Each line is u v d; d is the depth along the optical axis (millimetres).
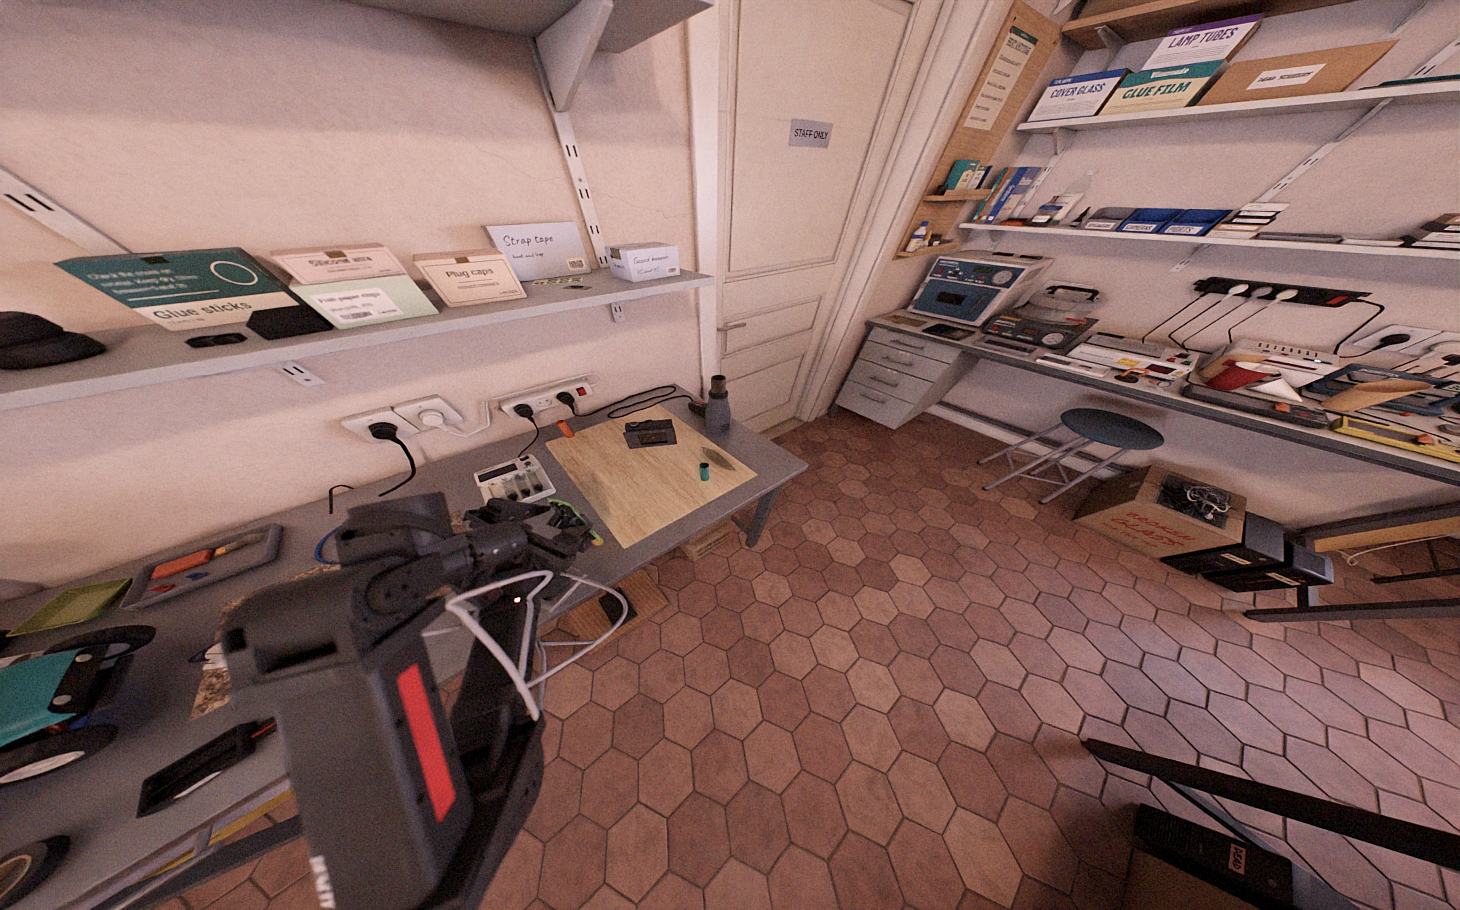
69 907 298
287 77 341
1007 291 1279
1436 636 1114
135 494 508
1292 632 1127
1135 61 1001
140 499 515
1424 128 791
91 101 297
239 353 322
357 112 379
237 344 341
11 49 267
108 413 434
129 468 483
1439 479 751
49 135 298
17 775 317
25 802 338
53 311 360
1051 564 1333
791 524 1497
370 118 387
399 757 181
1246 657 1068
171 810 333
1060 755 887
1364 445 783
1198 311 1186
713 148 614
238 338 343
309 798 168
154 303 352
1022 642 1107
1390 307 940
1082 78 974
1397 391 845
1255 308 1099
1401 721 939
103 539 525
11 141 291
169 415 468
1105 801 821
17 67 273
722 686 1014
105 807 335
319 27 332
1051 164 1227
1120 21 856
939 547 1398
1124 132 1085
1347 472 1155
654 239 688
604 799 828
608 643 1061
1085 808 812
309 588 185
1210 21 859
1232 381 969
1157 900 673
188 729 383
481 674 303
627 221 632
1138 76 912
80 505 482
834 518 1525
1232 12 815
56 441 426
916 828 788
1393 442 771
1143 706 969
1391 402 901
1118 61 1021
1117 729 929
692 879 732
